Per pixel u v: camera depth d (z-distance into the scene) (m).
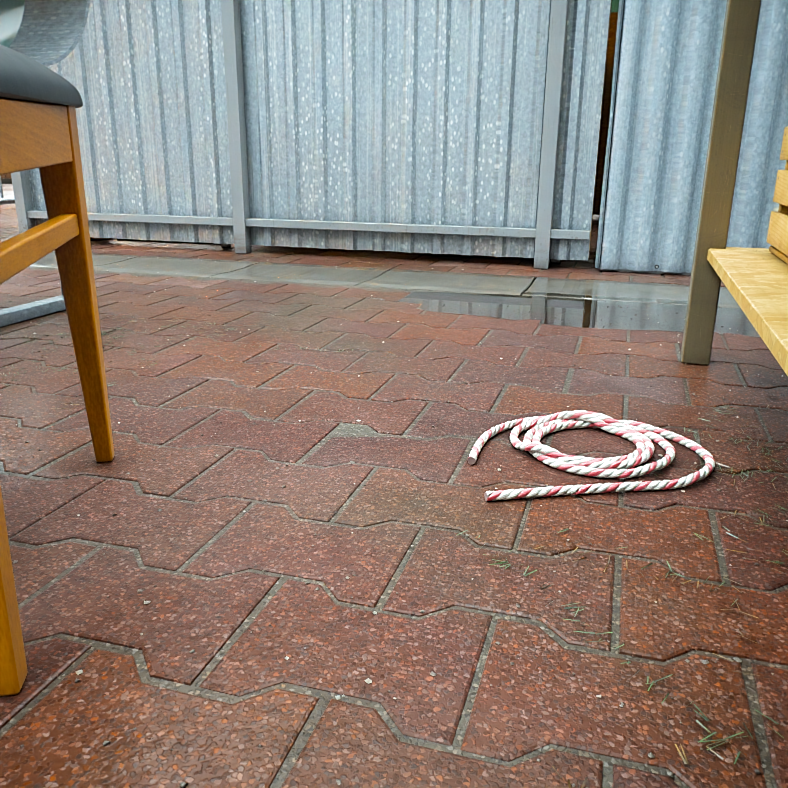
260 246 3.223
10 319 1.719
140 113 2.992
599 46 2.446
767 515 0.838
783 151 1.251
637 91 2.419
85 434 1.060
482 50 2.552
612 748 0.507
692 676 0.578
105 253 2.962
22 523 0.806
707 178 1.347
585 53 2.462
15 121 0.650
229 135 2.855
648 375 1.374
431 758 0.497
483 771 0.487
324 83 2.738
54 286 2.231
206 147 2.951
